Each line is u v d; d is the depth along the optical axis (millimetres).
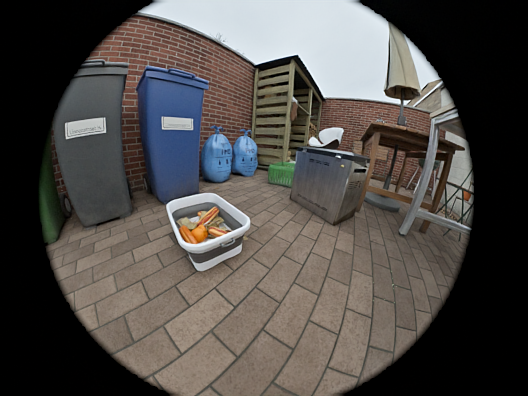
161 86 619
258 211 948
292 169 1424
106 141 495
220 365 184
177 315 288
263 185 1535
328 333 257
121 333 174
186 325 266
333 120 2968
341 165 692
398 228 749
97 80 318
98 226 556
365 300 331
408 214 630
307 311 330
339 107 2769
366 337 215
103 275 313
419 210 559
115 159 567
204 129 1583
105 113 436
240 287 413
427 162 477
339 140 1817
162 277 396
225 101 1678
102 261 367
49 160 304
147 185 1012
